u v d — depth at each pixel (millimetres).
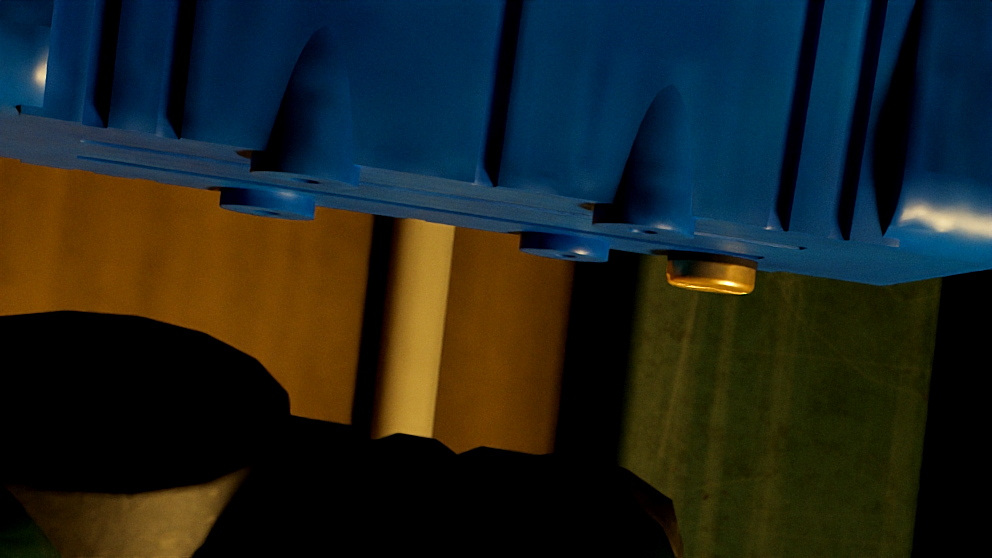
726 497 779
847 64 253
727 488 779
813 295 795
